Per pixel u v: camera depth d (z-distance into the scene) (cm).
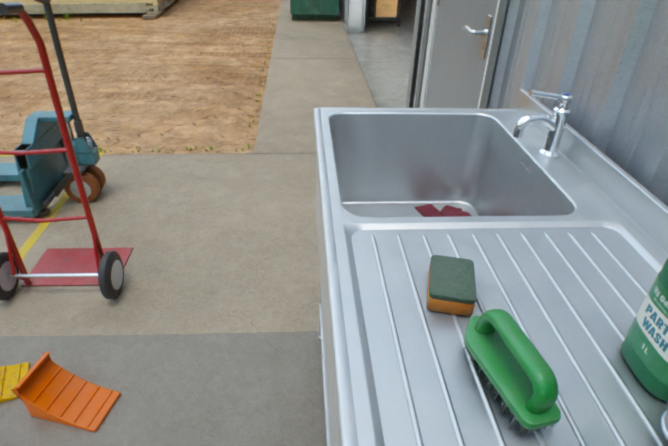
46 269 209.3
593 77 109.4
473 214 141.4
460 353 61.2
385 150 137.1
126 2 678.5
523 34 143.9
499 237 83.0
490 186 132.8
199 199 264.1
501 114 132.7
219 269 214.0
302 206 260.6
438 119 133.1
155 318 187.6
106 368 165.9
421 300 69.4
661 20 87.8
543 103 133.6
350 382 56.3
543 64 133.1
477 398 55.5
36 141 230.6
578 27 112.2
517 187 116.7
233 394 158.8
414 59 267.7
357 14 615.3
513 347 51.6
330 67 489.0
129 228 239.0
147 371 165.5
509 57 154.9
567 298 70.0
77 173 173.2
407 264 75.9
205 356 172.0
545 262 77.6
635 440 51.0
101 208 254.0
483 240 82.5
